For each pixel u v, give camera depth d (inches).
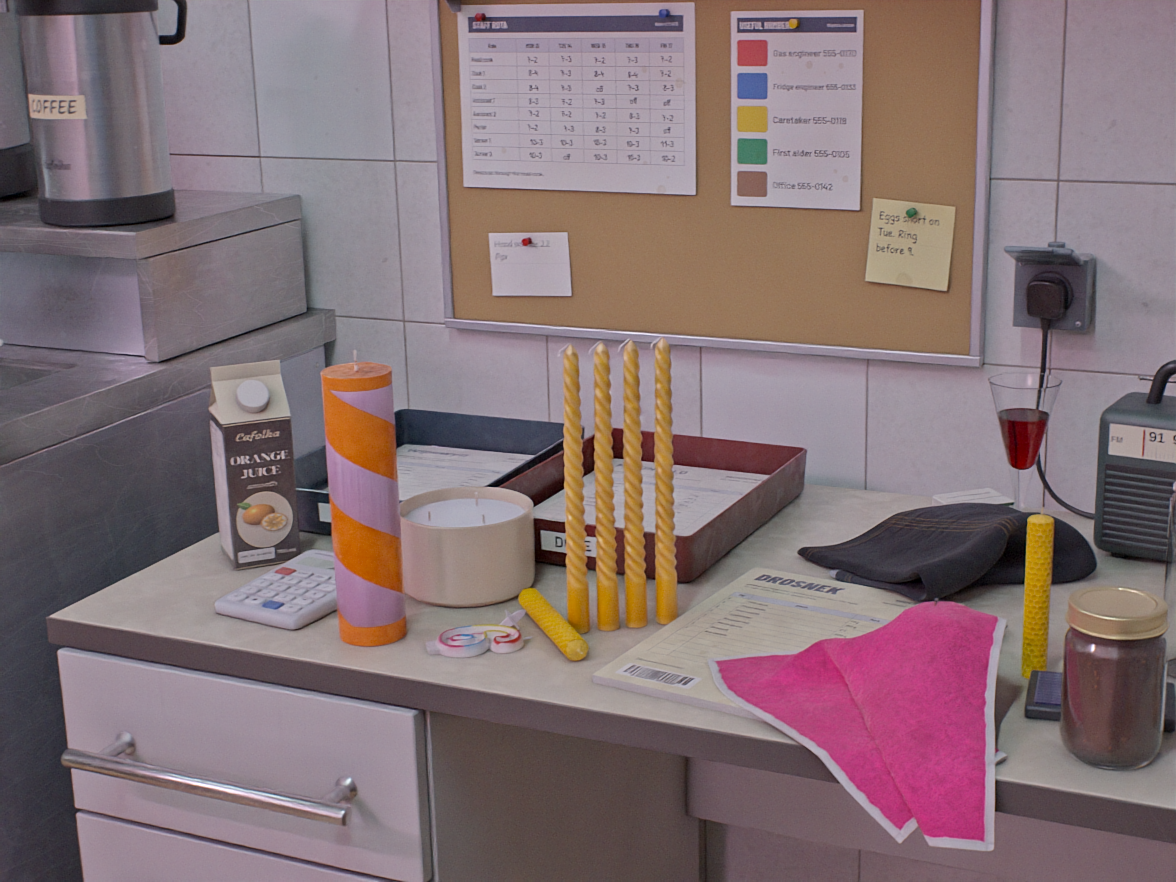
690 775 81.66
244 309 83.02
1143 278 71.50
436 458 81.79
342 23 84.29
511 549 64.16
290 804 58.71
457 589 63.83
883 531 69.49
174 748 63.16
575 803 70.57
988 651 53.14
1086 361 73.34
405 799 59.23
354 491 59.35
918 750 51.09
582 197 80.54
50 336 81.01
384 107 84.48
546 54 79.43
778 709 54.16
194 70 88.60
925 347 75.46
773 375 79.48
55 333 80.83
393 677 58.44
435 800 59.85
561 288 82.08
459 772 61.25
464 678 58.02
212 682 61.57
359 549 59.91
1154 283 71.37
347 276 87.86
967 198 73.06
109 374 75.86
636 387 59.68
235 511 68.11
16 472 69.14
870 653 54.18
